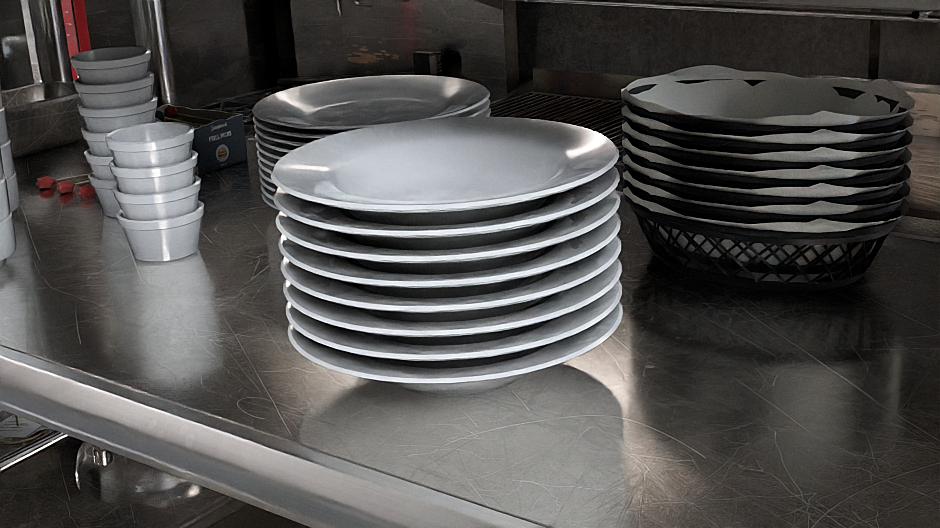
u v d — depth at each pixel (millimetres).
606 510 744
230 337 1021
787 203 1003
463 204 786
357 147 951
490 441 831
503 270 822
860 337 952
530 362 843
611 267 904
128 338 1031
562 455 809
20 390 981
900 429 816
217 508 1855
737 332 974
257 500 839
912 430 814
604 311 870
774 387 882
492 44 4161
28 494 1942
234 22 4615
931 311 991
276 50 4791
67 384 961
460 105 1281
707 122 1013
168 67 1643
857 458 784
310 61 4667
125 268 1191
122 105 1300
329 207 877
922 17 572
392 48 4418
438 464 807
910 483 753
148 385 943
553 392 894
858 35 3641
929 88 3417
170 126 1223
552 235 827
